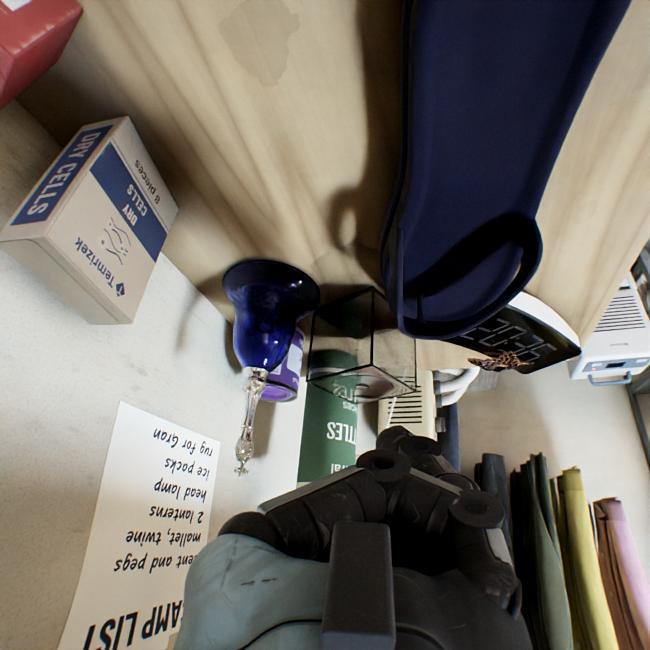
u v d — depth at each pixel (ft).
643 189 0.686
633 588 2.827
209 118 0.660
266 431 1.622
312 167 0.760
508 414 5.299
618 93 0.532
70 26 0.484
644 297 4.703
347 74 0.571
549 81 0.447
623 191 0.699
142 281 0.751
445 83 0.474
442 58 0.441
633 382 4.835
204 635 0.277
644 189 0.686
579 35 0.393
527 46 0.419
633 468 4.323
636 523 4.026
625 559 2.937
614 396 4.847
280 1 0.471
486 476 3.503
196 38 0.521
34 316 0.660
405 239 0.761
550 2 0.377
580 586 2.957
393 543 0.471
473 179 0.621
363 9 0.474
